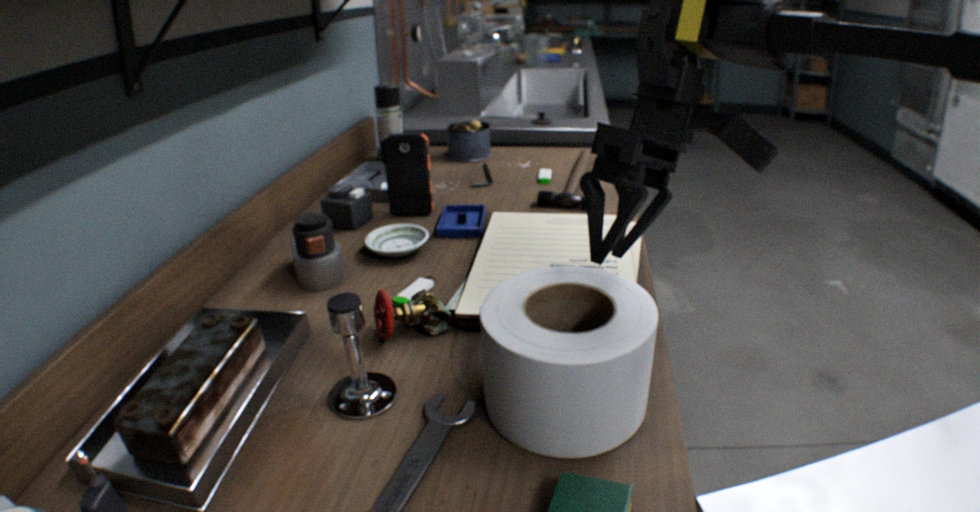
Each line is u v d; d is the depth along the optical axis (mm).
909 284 2331
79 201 486
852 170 3914
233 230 758
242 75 786
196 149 688
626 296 487
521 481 431
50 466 407
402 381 551
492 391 471
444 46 1851
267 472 433
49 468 404
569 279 517
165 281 608
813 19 330
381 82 1395
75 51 459
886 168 3977
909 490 406
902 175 3822
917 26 3456
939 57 269
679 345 2029
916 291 2269
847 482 428
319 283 714
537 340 432
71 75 458
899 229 2906
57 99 444
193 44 659
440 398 516
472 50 1688
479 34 1530
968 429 458
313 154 1032
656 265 2610
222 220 745
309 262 699
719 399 1742
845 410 1630
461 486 427
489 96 1804
